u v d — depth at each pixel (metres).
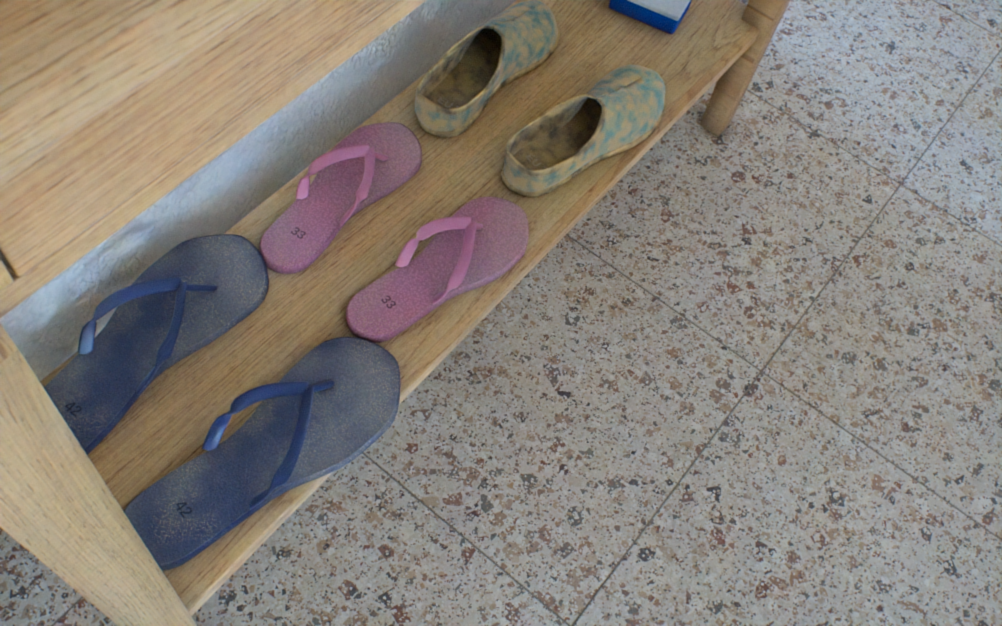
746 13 1.198
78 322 0.936
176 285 0.871
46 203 0.359
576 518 1.056
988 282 1.283
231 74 0.402
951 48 1.519
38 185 0.350
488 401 1.120
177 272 0.922
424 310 0.929
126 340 0.880
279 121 1.008
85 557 0.538
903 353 1.211
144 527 0.794
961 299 1.264
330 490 1.046
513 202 1.024
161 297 0.907
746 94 1.422
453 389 1.123
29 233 0.361
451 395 1.119
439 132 1.051
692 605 1.019
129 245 0.927
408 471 1.066
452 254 0.964
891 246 1.299
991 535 1.094
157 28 0.296
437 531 1.034
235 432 0.845
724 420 1.138
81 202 0.374
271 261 0.940
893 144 1.398
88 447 0.827
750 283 1.244
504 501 1.058
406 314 0.924
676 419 1.131
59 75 0.279
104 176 0.376
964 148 1.408
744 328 1.207
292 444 0.808
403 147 1.028
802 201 1.325
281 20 0.407
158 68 0.307
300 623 0.971
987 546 1.087
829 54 1.484
